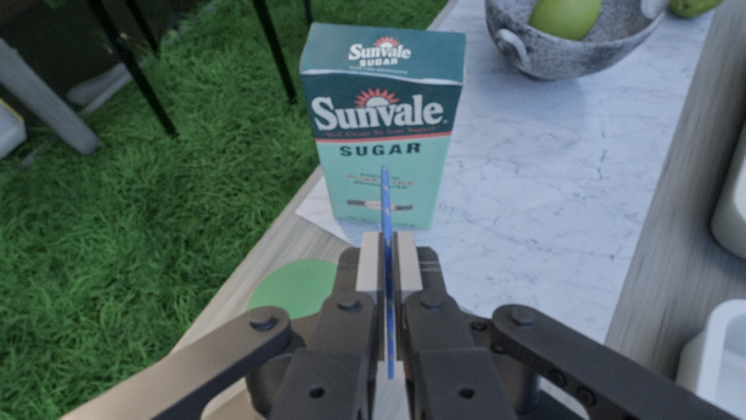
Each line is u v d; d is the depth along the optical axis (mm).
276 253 360
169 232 1180
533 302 331
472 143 408
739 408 288
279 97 1449
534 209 371
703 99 427
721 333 264
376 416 296
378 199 322
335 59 220
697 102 425
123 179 1291
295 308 254
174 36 1647
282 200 1243
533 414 86
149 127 1406
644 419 62
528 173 390
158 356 1037
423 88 219
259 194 1236
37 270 1178
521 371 82
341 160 286
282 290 260
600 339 316
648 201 371
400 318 102
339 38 228
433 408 59
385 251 127
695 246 350
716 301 328
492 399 60
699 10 456
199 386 71
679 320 322
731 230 326
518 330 82
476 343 86
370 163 282
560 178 386
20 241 1212
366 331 83
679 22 483
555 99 432
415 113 236
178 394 69
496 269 345
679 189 377
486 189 383
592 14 395
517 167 393
